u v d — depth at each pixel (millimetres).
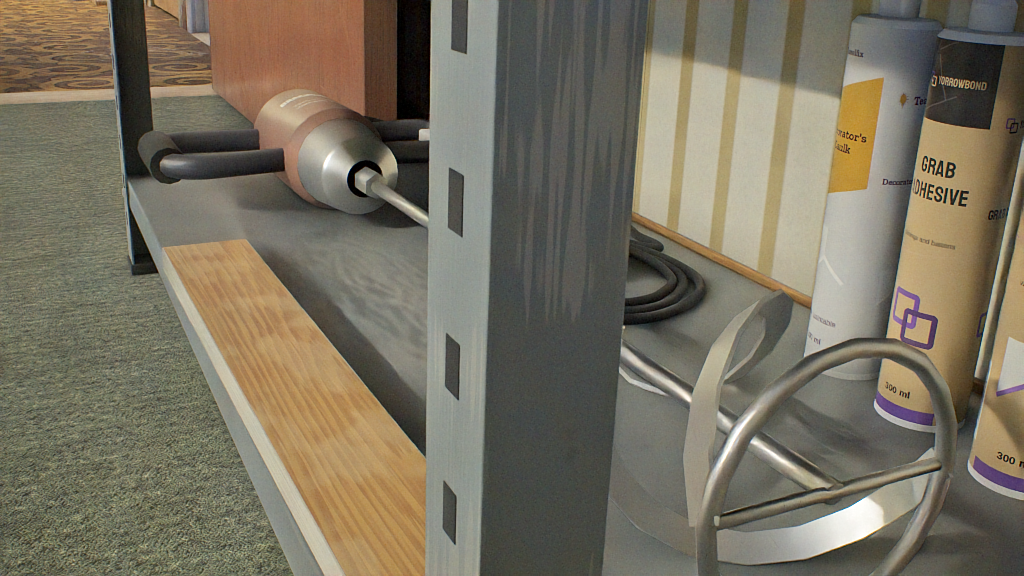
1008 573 431
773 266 798
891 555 400
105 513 627
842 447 535
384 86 1185
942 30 513
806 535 430
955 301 528
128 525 616
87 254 1099
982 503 485
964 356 540
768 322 440
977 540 454
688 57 867
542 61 203
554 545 246
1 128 1716
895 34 549
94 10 3831
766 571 428
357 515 427
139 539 602
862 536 419
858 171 579
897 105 560
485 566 238
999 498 490
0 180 1386
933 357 540
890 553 402
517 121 205
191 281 691
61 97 1994
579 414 236
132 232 1059
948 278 525
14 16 3541
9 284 1003
